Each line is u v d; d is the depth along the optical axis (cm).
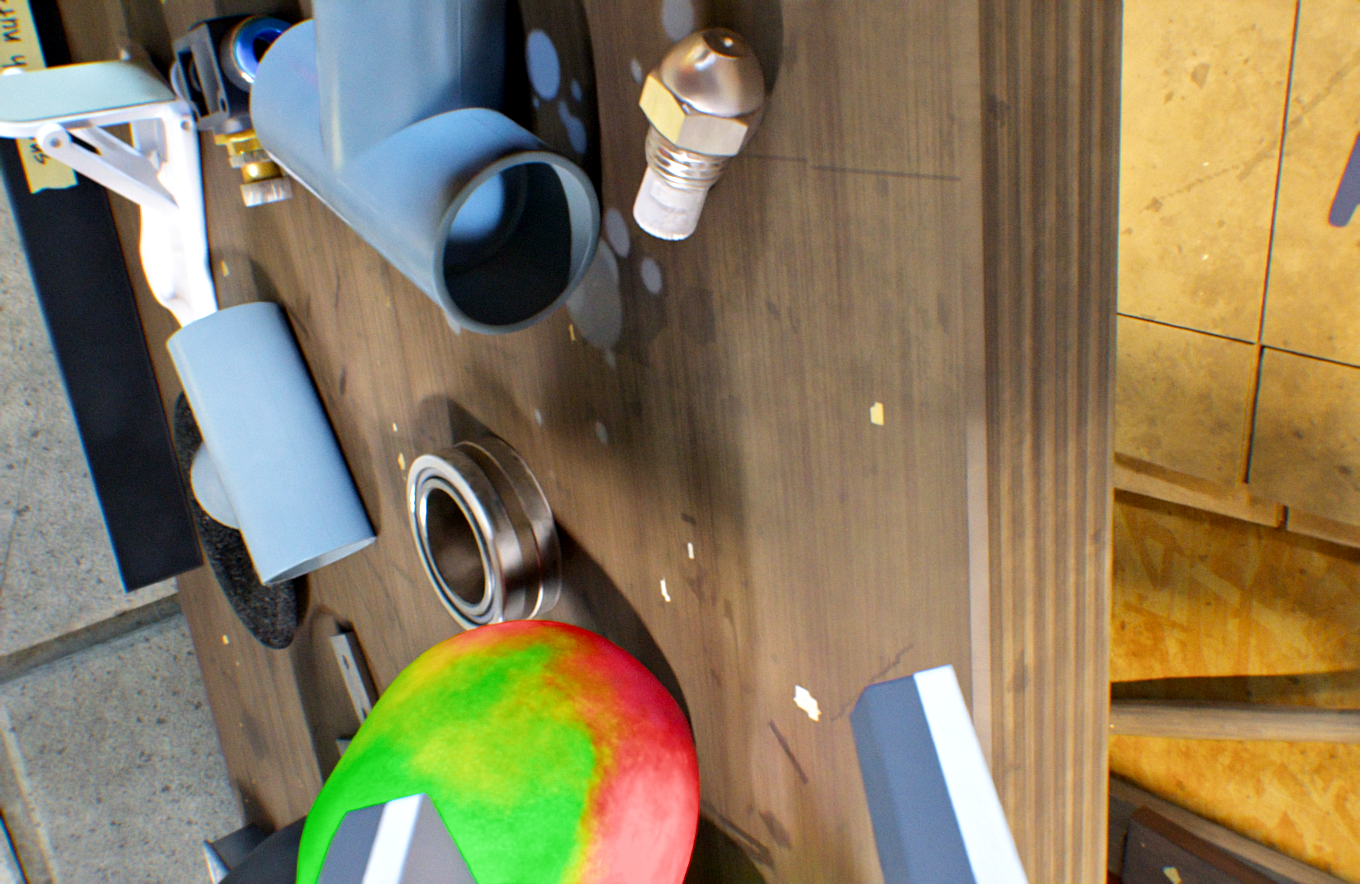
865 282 19.1
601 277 24.9
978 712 20.0
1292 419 72.6
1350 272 67.5
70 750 66.3
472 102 23.7
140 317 56.0
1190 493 80.5
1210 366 75.8
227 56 32.3
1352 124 65.2
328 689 49.6
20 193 52.0
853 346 19.7
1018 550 19.5
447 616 37.1
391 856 10.0
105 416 56.0
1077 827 22.5
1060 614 20.6
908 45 17.1
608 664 25.7
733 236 21.3
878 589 21.0
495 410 30.5
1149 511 84.3
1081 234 18.7
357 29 22.5
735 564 24.2
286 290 39.8
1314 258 68.9
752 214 20.7
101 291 54.7
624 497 26.8
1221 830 86.8
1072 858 22.6
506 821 22.3
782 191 20.0
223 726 68.5
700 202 20.6
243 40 31.7
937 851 8.4
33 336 60.8
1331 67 65.2
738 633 24.8
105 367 55.5
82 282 54.2
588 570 29.1
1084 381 19.6
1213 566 81.6
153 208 42.8
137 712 68.0
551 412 28.2
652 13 21.2
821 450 21.1
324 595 46.3
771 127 19.7
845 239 19.2
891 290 18.7
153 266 49.2
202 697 70.1
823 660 22.8
